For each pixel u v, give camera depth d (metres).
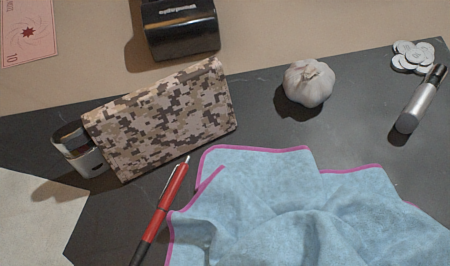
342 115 0.411
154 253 0.360
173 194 0.376
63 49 0.482
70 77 0.462
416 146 0.390
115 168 0.370
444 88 0.417
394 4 0.478
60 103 0.447
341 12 0.478
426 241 0.313
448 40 0.449
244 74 0.443
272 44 0.464
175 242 0.361
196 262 0.348
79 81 0.459
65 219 0.380
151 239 0.358
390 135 0.397
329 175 0.374
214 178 0.370
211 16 0.420
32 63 0.476
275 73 0.440
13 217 0.383
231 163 0.393
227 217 0.364
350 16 0.474
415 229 0.325
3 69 0.475
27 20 0.507
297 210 0.353
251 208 0.359
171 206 0.379
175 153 0.392
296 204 0.352
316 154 0.393
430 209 0.361
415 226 0.325
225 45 0.468
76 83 0.458
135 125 0.347
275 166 0.385
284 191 0.369
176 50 0.445
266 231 0.323
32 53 0.482
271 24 0.477
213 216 0.368
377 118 0.407
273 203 0.367
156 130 0.361
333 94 0.423
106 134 0.340
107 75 0.460
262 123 0.413
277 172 0.380
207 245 0.357
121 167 0.372
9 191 0.396
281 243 0.320
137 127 0.349
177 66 0.459
